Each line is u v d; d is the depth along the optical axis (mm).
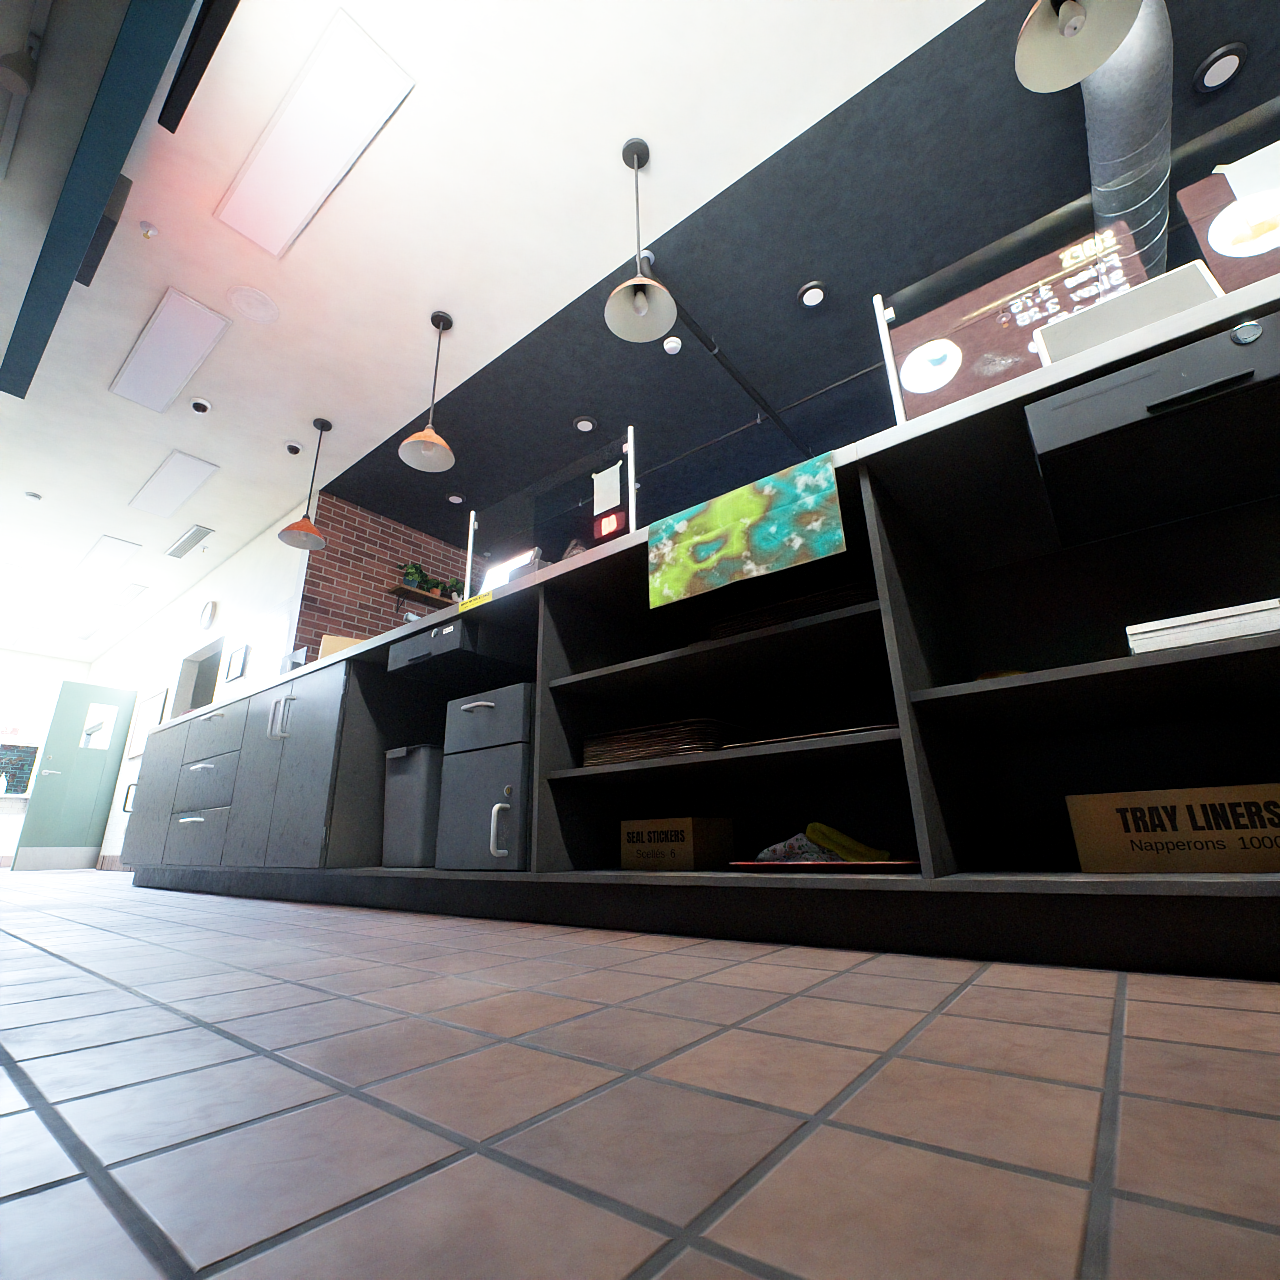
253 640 5134
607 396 4042
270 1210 318
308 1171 357
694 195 2783
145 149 2523
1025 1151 359
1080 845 966
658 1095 458
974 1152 361
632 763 1392
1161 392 888
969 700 1047
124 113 1628
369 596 5159
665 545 1402
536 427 4326
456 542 5937
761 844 1877
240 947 1193
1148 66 2034
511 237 2958
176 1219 310
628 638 1957
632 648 1962
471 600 1863
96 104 1605
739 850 1917
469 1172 354
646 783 1729
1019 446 1134
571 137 2537
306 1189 338
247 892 2556
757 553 1237
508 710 1709
